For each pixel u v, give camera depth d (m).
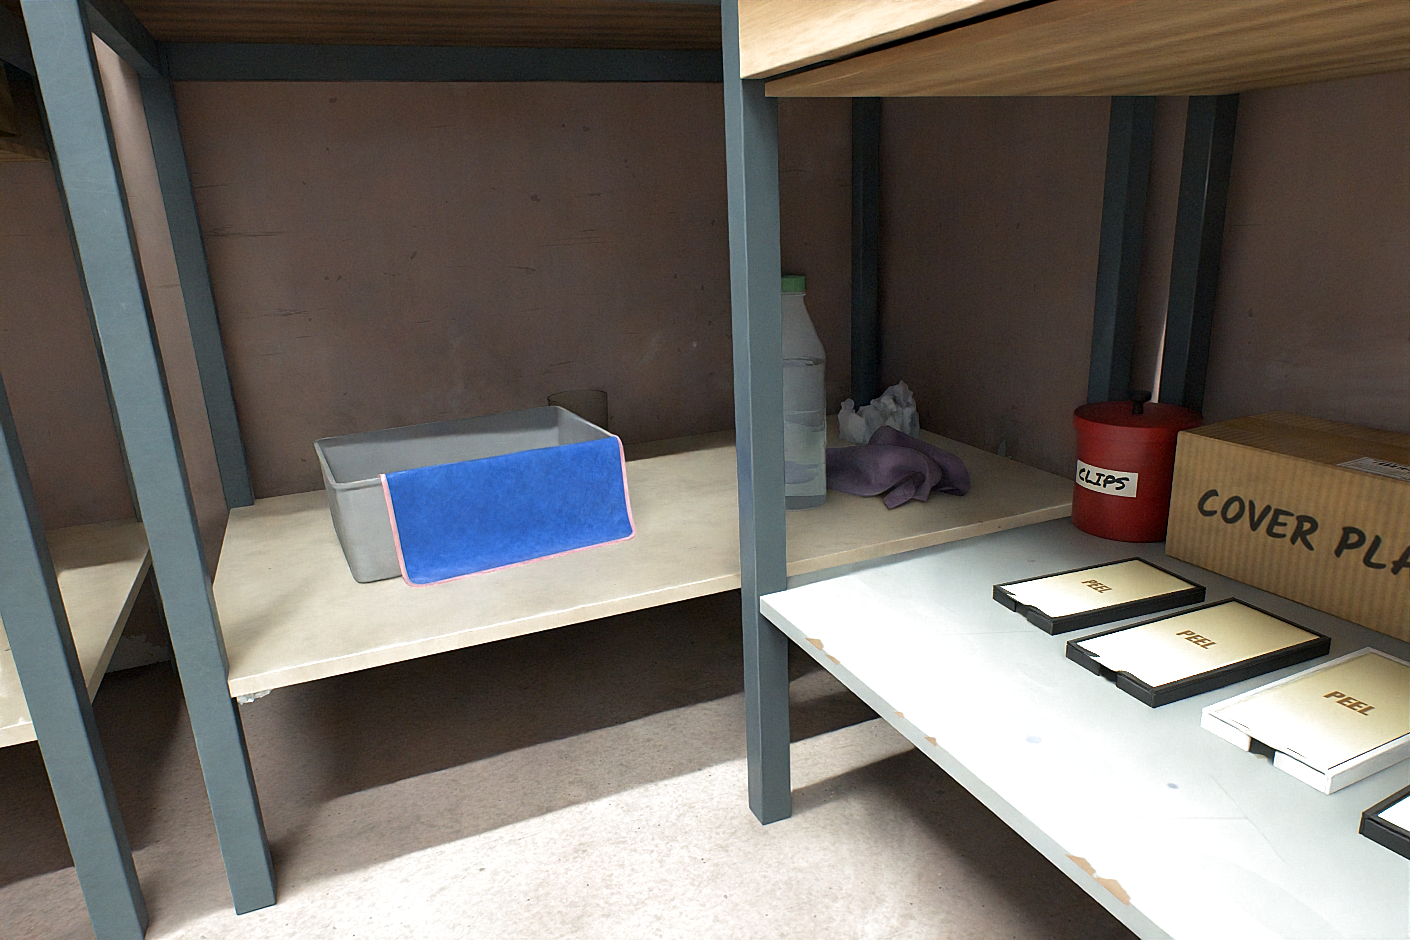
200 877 0.850
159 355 0.686
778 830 0.877
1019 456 1.295
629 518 1.037
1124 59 0.575
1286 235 0.895
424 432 1.124
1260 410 0.949
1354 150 0.827
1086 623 0.727
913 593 0.806
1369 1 0.412
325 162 1.193
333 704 1.139
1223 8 0.412
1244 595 0.773
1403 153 0.791
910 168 1.422
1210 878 0.464
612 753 1.011
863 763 0.973
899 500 1.087
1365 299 0.837
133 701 1.168
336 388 1.268
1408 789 0.502
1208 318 0.943
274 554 1.026
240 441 1.180
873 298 1.492
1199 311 0.935
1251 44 0.533
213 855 0.878
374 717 1.105
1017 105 1.195
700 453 1.352
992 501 1.091
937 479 1.104
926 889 0.795
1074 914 0.760
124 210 0.643
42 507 1.168
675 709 1.093
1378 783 0.530
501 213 1.294
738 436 0.793
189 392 1.199
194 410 1.207
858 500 1.116
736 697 1.113
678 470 1.273
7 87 0.967
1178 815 0.511
